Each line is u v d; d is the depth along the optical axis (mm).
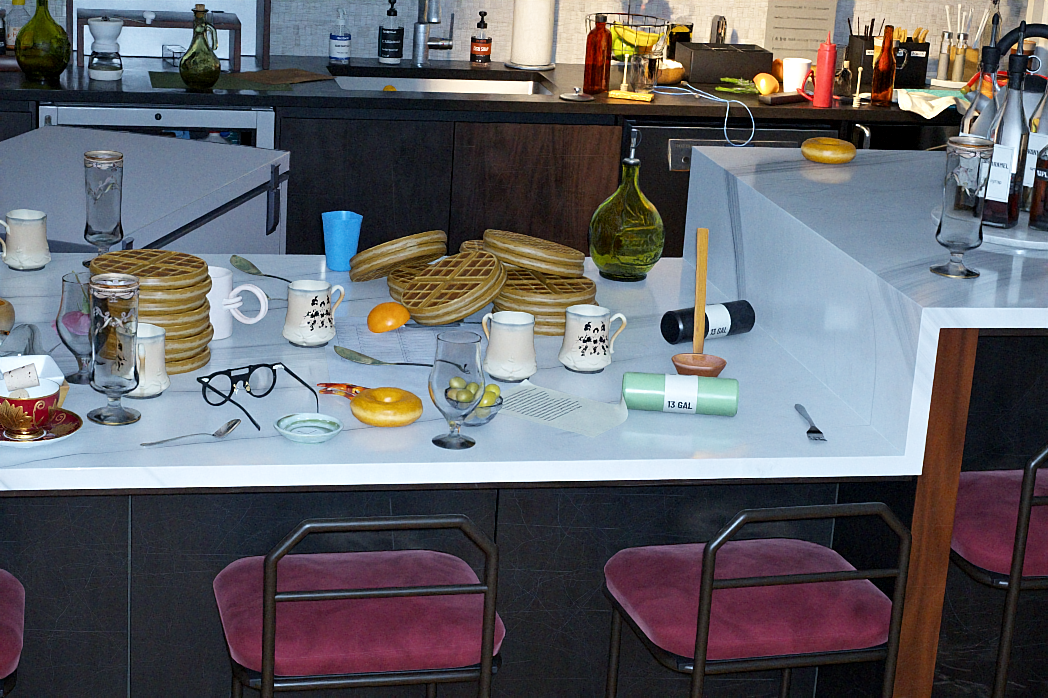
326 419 2853
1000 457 3291
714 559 2781
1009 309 2879
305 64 5828
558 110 5492
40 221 3554
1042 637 3410
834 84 6077
